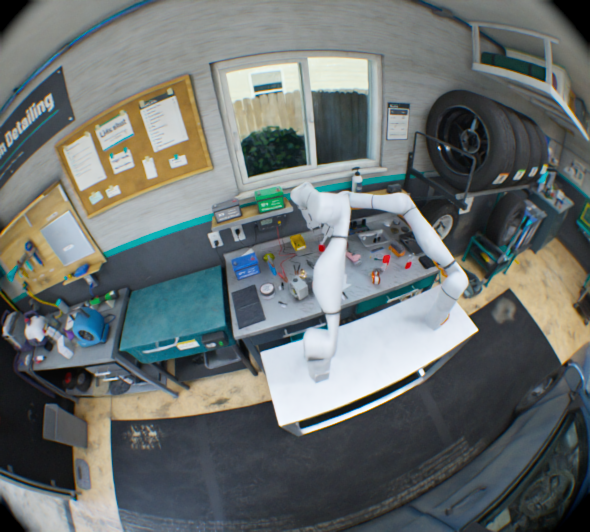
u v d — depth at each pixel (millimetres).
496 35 495
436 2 457
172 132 894
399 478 1024
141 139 857
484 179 877
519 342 1471
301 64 867
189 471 1182
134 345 1080
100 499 767
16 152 492
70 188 842
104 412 1474
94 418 1404
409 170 1385
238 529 843
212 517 905
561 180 1875
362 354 935
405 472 1047
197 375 1599
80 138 698
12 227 717
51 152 653
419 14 609
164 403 1609
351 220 1594
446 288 787
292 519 912
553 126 1249
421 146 1298
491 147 753
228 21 594
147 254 1317
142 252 1295
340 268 646
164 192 1099
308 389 857
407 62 866
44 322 1059
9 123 345
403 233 1505
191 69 721
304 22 666
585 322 1142
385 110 1083
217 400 1637
